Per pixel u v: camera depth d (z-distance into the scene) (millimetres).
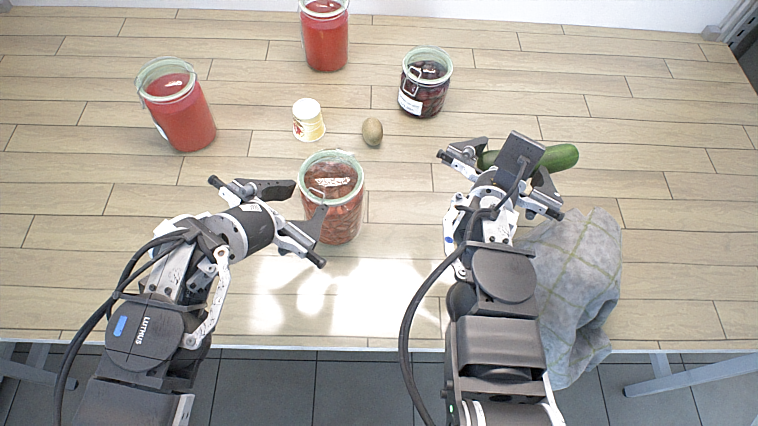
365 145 809
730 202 784
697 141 853
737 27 975
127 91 850
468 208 436
